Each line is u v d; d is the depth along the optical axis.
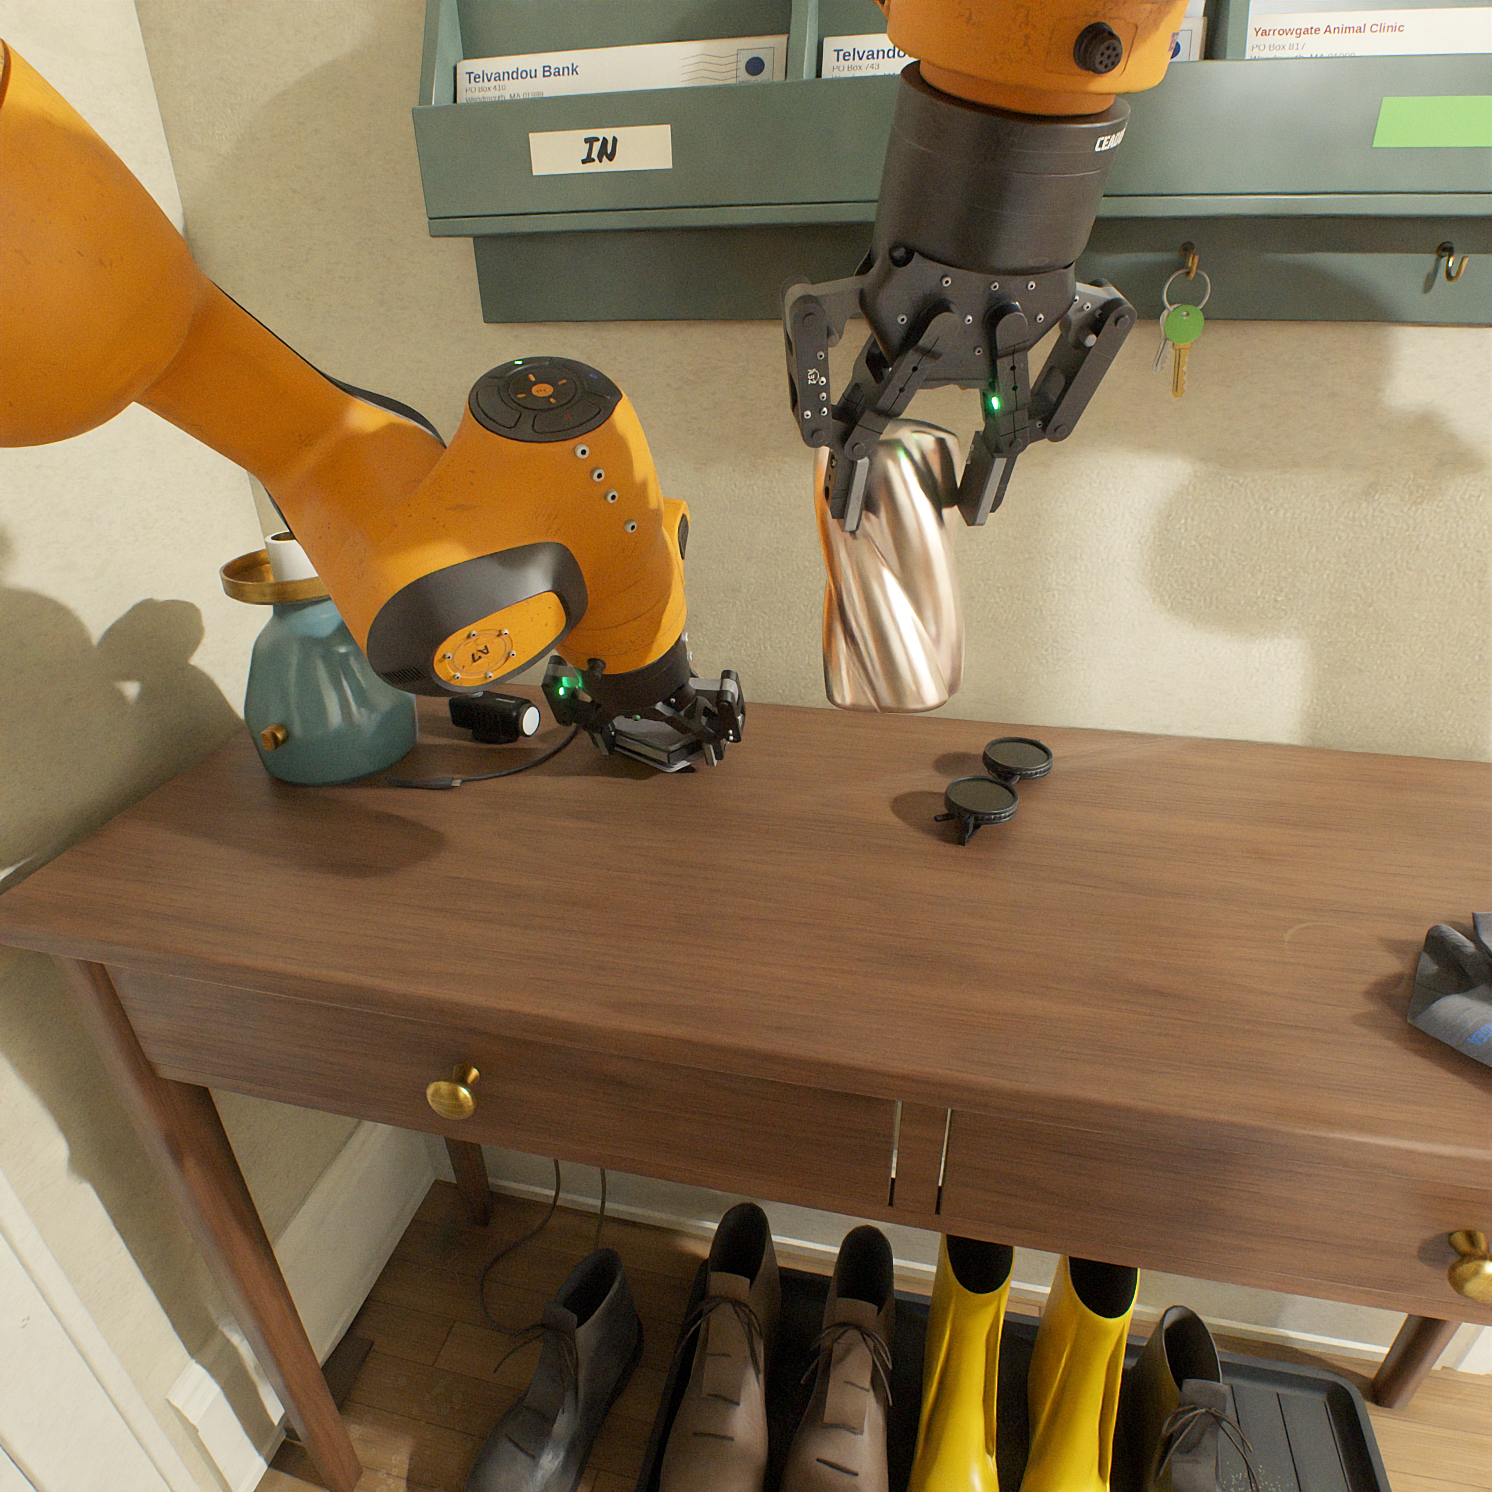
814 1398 0.978
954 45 0.262
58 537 0.701
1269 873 0.598
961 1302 0.874
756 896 0.591
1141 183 0.561
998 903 0.579
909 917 0.569
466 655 0.455
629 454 0.448
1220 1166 0.474
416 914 0.582
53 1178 0.741
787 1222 1.196
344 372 0.818
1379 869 0.599
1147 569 0.741
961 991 0.511
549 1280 1.188
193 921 0.579
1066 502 0.731
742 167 0.607
